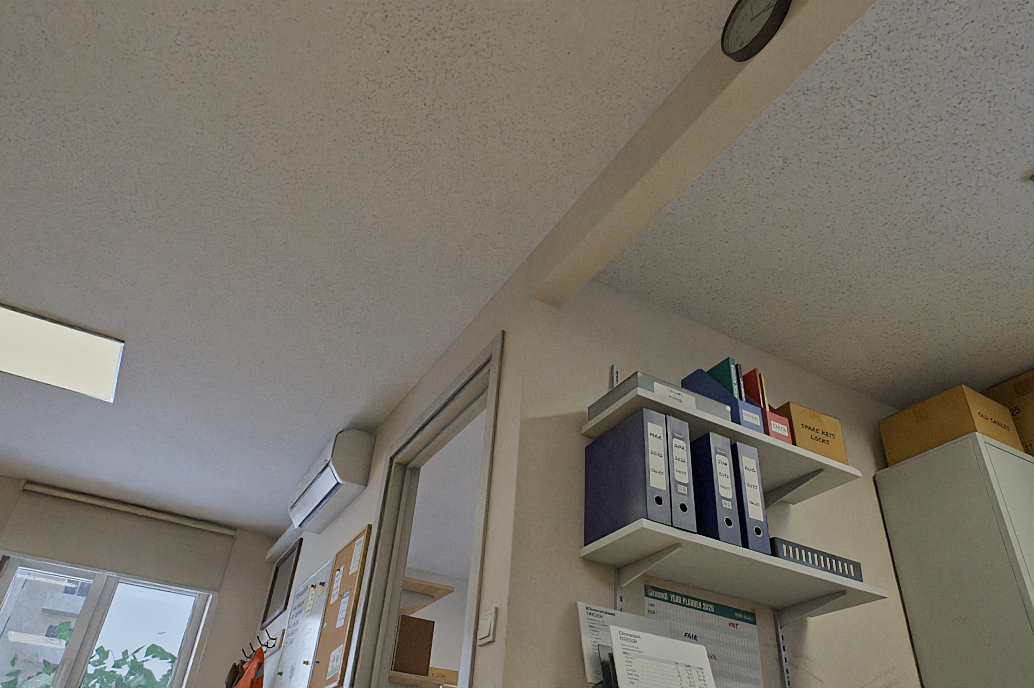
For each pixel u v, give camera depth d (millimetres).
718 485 1984
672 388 2124
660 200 2023
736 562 1949
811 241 2399
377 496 3232
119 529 4599
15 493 4430
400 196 2343
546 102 2019
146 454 4068
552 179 2247
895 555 2675
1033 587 2274
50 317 3022
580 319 2476
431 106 2053
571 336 2415
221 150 2230
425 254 2564
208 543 4819
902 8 1743
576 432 2226
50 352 3222
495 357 2457
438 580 5503
